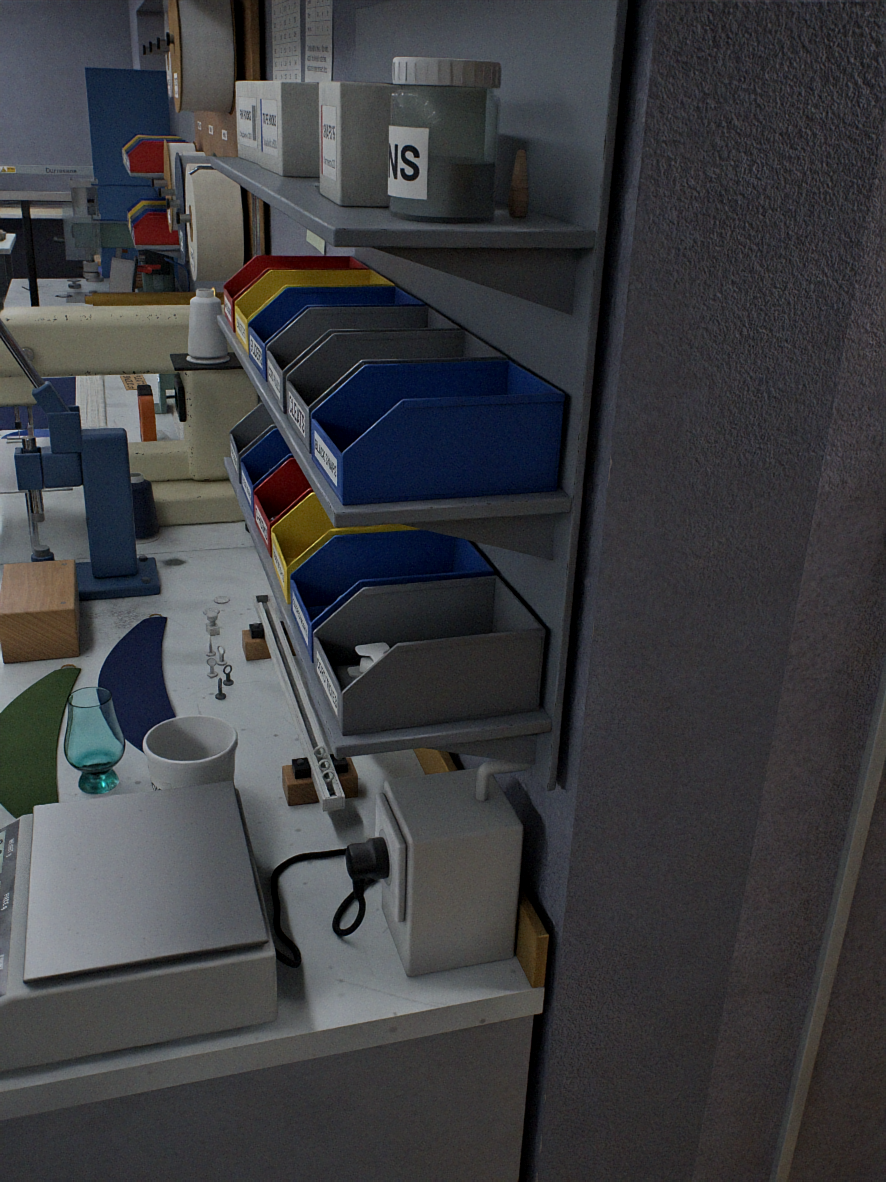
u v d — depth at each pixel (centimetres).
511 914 101.7
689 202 75.1
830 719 97.8
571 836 94.8
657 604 87.6
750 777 97.8
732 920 104.5
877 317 82.8
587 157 76.0
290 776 125.0
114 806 107.7
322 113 88.5
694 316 78.5
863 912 109.4
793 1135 118.9
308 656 99.6
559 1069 105.9
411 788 102.5
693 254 76.6
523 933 101.7
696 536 86.0
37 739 134.5
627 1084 109.6
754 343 80.7
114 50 724.2
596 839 95.6
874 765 99.9
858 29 73.6
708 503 85.1
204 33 214.7
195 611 170.2
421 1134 104.1
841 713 97.9
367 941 105.6
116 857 100.6
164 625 164.5
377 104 81.2
